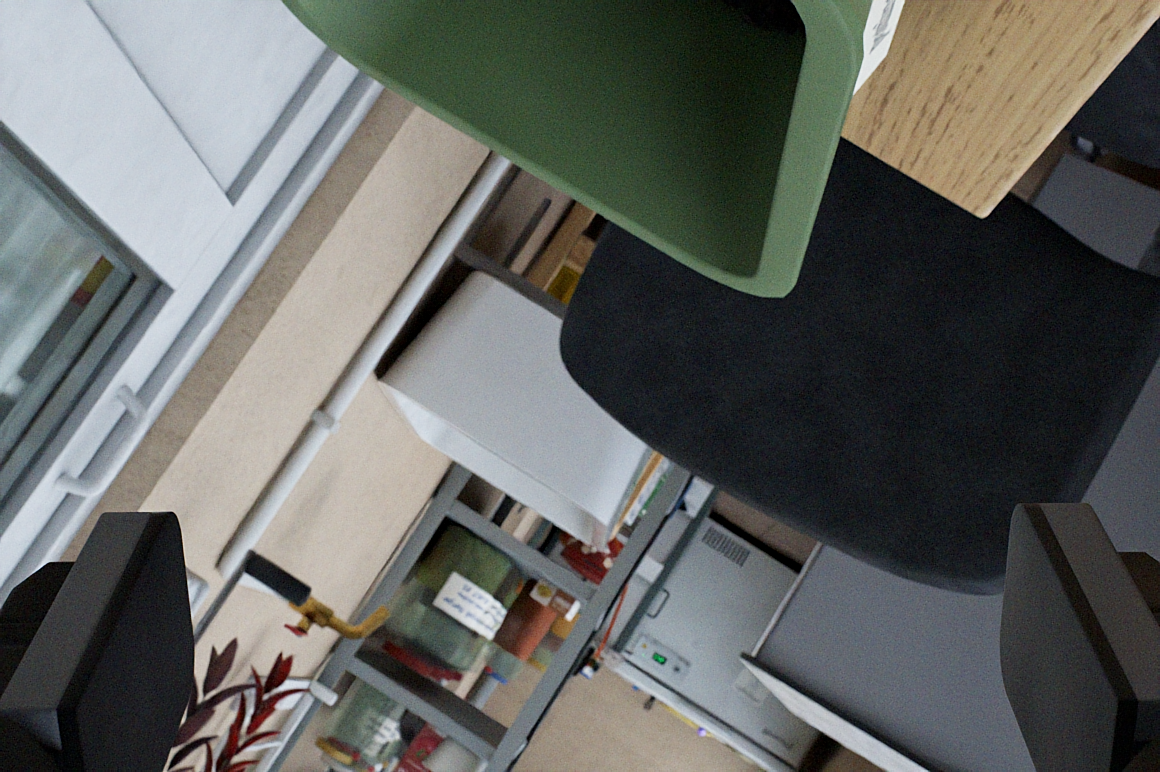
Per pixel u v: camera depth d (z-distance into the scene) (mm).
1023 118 577
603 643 6020
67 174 1257
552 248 2929
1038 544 167
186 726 2150
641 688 7980
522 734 3334
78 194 1295
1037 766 169
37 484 1569
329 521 2613
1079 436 1274
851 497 1371
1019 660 176
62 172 1247
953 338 1362
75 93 1197
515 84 579
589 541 2665
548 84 578
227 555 2089
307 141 1696
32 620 164
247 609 2432
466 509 3417
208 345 1716
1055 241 1341
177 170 1438
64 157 1237
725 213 566
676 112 572
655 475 3670
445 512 3411
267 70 1536
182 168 1446
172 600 176
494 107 579
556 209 2871
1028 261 1346
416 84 583
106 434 1652
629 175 572
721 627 7778
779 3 556
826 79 371
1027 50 534
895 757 2136
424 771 3586
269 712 2585
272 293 1725
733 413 1445
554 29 580
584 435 2233
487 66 581
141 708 164
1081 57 519
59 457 1574
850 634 2136
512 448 2224
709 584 7813
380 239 1935
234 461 1908
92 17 1157
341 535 2774
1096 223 2229
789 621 2162
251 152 1616
